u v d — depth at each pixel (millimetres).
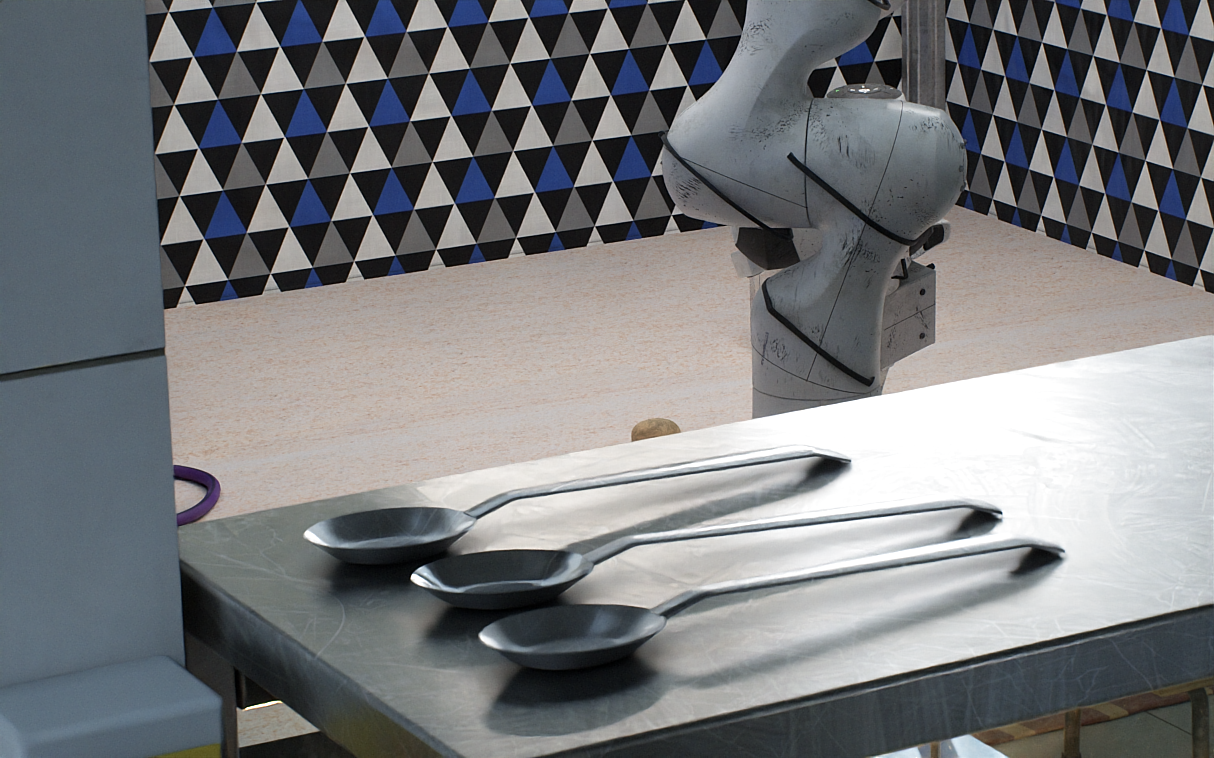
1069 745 5102
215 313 4081
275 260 4154
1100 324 3930
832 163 3022
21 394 1616
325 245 4179
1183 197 4066
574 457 1851
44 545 1638
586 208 4326
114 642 1665
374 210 4198
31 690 1632
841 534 1719
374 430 3618
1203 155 4021
